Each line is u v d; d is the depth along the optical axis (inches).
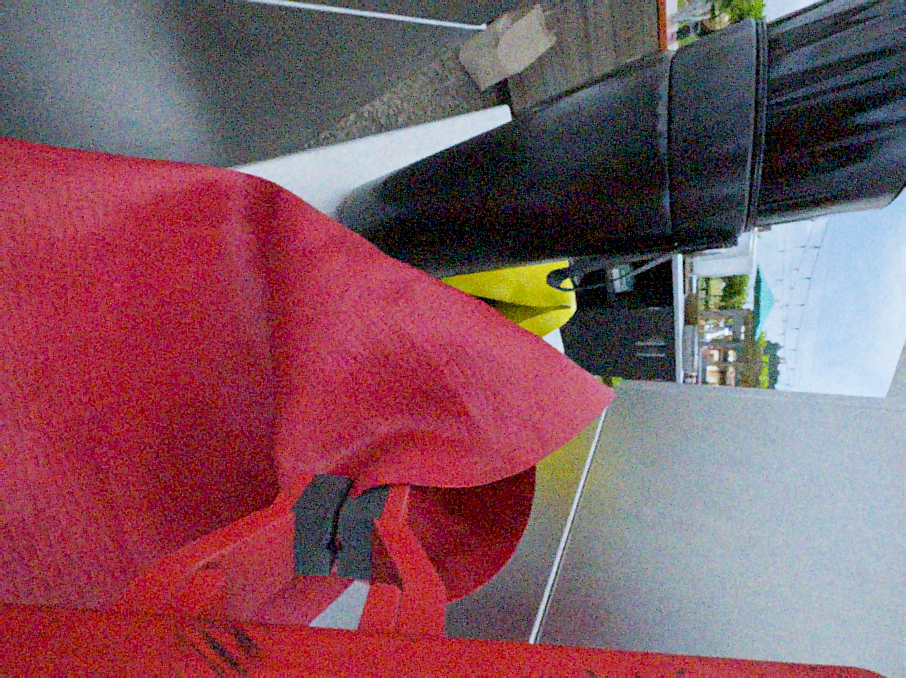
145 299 5.23
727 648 7.59
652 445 12.47
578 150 4.94
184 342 5.88
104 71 8.18
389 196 7.34
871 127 3.49
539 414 4.61
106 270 4.66
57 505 3.94
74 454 4.17
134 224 4.85
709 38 4.26
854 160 3.69
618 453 12.65
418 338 4.49
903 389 92.26
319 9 9.12
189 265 5.81
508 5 13.77
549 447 4.49
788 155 3.89
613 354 99.60
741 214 4.47
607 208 5.07
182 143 14.98
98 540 4.22
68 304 4.28
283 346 4.67
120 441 4.72
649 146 4.44
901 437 9.99
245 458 6.69
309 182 7.91
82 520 4.12
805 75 3.61
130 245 4.88
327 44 11.16
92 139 11.36
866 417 10.80
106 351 4.71
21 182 3.89
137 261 5.03
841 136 3.62
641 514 10.58
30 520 3.73
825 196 4.08
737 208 4.41
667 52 65.99
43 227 4.02
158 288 5.40
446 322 4.54
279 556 2.97
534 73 71.26
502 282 11.28
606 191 4.92
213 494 5.87
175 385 5.73
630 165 4.62
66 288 4.26
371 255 4.94
